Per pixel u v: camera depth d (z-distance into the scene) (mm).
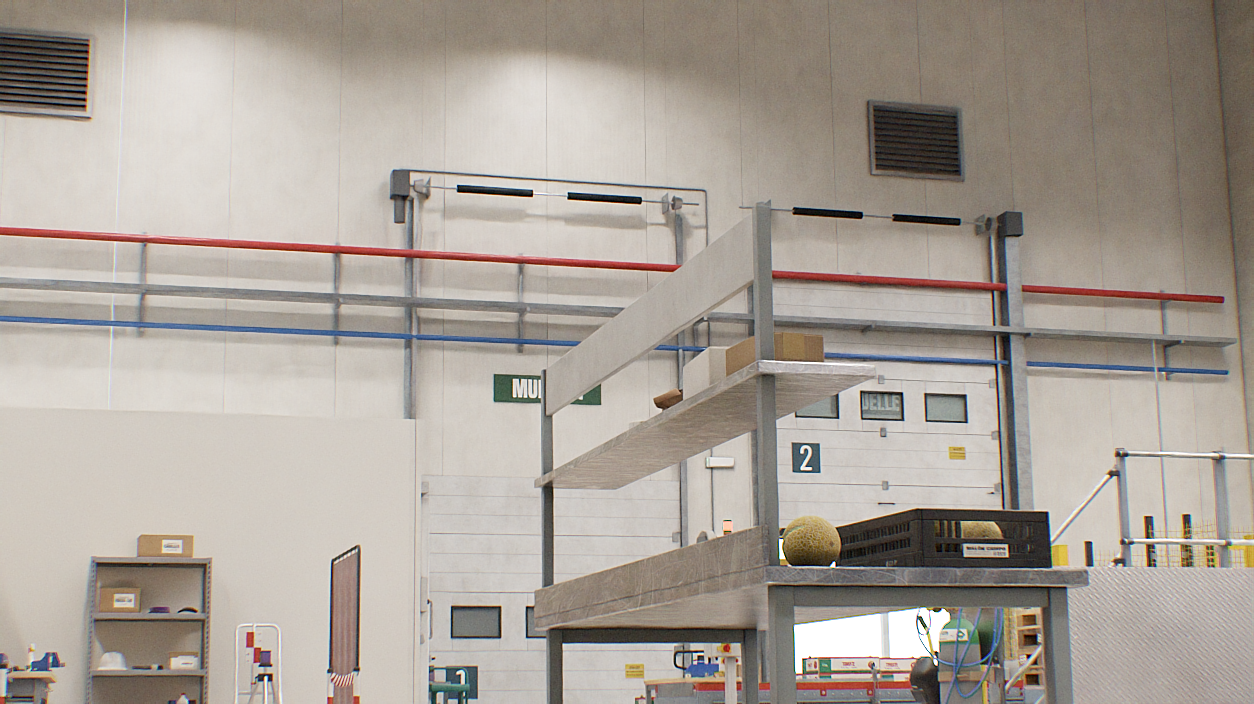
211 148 19497
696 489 20285
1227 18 23139
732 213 21028
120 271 18991
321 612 14769
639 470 5012
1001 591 3670
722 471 20409
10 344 18548
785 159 21343
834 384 3729
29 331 18624
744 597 3907
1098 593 10599
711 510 20288
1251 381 22354
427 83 20304
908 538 3692
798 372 3609
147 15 19574
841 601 3571
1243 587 10873
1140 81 22912
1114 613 10604
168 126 19413
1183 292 22507
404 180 19740
